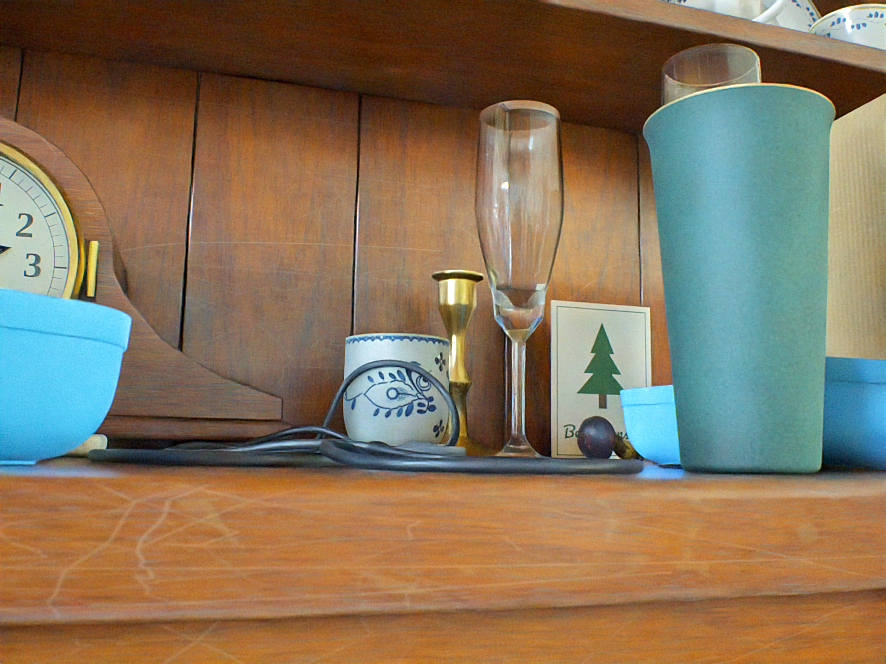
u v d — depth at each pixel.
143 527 0.188
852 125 0.491
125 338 0.245
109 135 0.677
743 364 0.290
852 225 0.487
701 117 0.304
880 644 0.278
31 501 0.182
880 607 0.280
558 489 0.221
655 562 0.225
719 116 0.300
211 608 0.191
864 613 0.278
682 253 0.308
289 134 0.722
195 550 0.191
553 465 0.248
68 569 0.182
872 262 0.470
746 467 0.288
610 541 0.222
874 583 0.248
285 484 0.200
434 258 0.747
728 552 0.232
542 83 0.718
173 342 0.670
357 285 0.722
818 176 0.300
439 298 0.669
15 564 0.179
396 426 0.525
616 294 0.797
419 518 0.208
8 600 0.178
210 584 0.191
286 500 0.199
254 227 0.702
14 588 0.178
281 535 0.197
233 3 0.594
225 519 0.194
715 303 0.296
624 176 0.818
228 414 0.539
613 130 0.822
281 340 0.696
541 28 0.624
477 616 0.238
